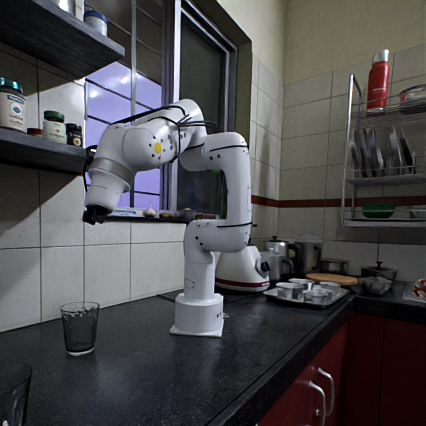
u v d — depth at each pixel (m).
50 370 0.538
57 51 0.703
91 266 0.894
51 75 0.767
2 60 0.682
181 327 0.739
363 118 1.660
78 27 0.621
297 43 1.884
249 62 1.605
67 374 0.525
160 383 0.503
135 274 1.035
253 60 1.601
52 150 0.593
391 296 1.214
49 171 0.779
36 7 0.566
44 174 0.768
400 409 1.139
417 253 1.545
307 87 1.849
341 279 1.354
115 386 0.490
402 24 1.560
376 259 1.657
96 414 0.418
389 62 1.590
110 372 0.536
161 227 1.122
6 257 0.710
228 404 0.450
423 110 1.407
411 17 1.538
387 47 1.600
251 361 0.595
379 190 1.636
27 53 0.718
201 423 0.405
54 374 0.524
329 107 1.776
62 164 0.724
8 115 0.592
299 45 1.877
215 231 0.698
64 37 0.650
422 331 1.087
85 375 0.523
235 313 0.920
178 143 0.538
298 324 0.830
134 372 0.538
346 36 1.716
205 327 0.725
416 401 1.108
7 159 0.685
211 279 0.751
